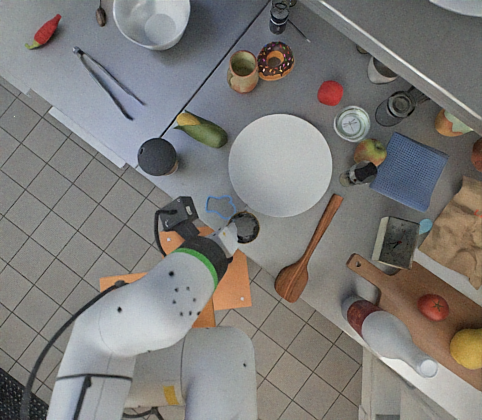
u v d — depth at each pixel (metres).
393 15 0.428
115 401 0.377
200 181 0.716
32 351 1.571
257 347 1.578
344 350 1.579
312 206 0.694
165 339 0.347
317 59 0.733
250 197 0.699
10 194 1.612
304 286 0.698
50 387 1.562
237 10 0.738
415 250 0.710
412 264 0.691
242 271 1.585
